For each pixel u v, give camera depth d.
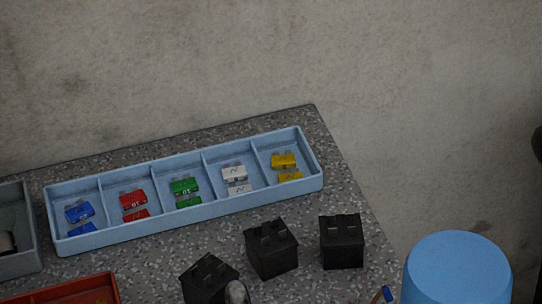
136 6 0.681
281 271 0.653
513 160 0.928
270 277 0.652
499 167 0.929
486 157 0.913
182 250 0.677
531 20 0.811
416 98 0.830
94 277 0.644
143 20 0.691
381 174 0.883
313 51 0.759
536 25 0.816
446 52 0.805
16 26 0.663
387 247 0.670
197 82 0.744
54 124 0.729
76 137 0.743
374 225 0.686
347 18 0.747
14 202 0.715
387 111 0.830
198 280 0.622
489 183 0.940
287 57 0.755
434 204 0.936
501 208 0.973
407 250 0.972
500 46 0.820
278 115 0.780
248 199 0.695
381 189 0.897
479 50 0.815
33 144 0.735
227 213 0.698
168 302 0.644
